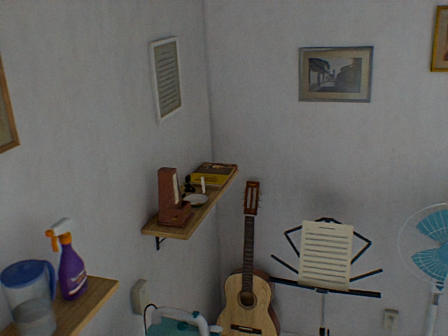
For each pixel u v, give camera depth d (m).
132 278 1.719
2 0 1.034
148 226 1.774
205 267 2.514
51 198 1.246
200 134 2.307
